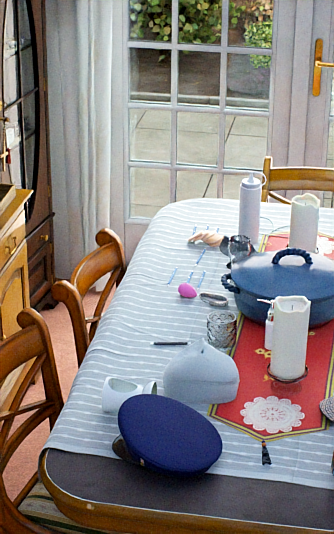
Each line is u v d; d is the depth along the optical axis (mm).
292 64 4420
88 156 4464
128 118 4683
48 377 2928
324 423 2560
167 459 2323
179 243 3471
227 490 2330
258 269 2971
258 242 3485
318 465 2410
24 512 2718
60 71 4330
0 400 3686
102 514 2288
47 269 4520
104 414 2591
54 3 4259
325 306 2921
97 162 4474
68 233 4746
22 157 4125
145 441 2345
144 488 2334
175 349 2872
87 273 3219
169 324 2994
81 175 4557
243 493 2320
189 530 2293
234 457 2438
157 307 3082
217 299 3129
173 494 2316
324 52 4371
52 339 4399
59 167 4595
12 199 3748
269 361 2818
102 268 3299
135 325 2983
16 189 3846
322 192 4658
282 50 4401
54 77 4419
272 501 2295
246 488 2336
